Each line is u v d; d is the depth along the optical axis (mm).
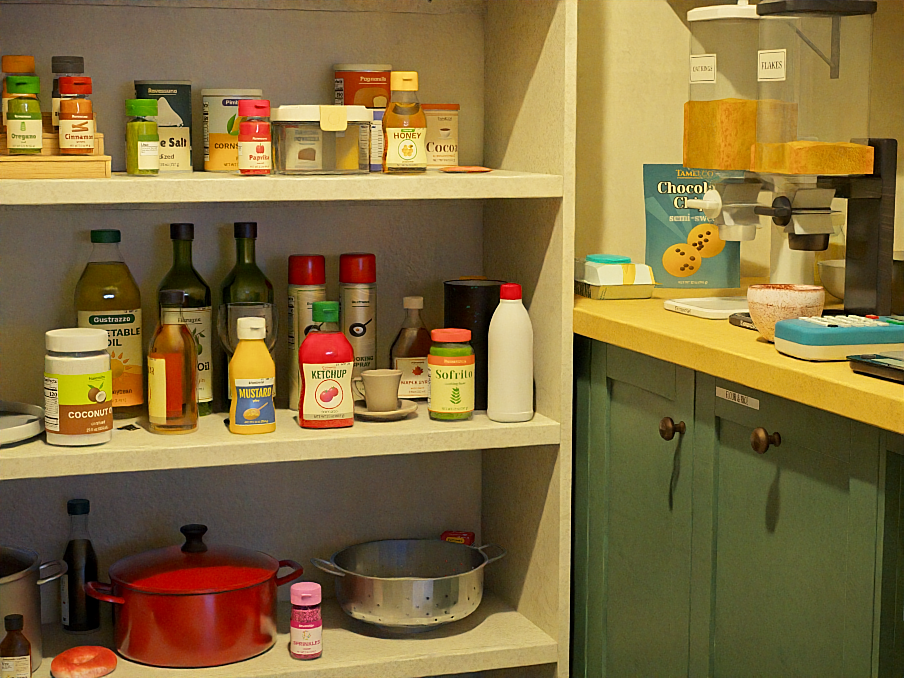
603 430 2489
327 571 2575
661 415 2321
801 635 1988
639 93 2881
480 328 2578
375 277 2637
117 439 2388
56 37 2554
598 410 2504
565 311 2506
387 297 2779
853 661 1868
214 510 2728
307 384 2459
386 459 2814
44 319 2601
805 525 1969
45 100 2561
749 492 2094
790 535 2003
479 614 2714
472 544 2807
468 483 2868
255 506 2750
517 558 2723
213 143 2546
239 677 2411
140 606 2440
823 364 1944
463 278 2694
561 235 2495
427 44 2747
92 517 2664
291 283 2598
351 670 2465
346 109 2415
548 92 2521
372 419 2537
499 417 2526
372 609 2560
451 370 2513
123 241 2626
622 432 2445
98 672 2399
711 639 2196
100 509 2667
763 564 2067
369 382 2541
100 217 2610
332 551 2803
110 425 2357
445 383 2516
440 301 2810
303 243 2721
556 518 2558
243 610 2458
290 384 2623
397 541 2772
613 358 2446
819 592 1946
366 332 2630
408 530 2843
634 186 2900
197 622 2429
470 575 2588
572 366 2521
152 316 2655
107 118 2594
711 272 2782
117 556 2685
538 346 2600
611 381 2475
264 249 2701
